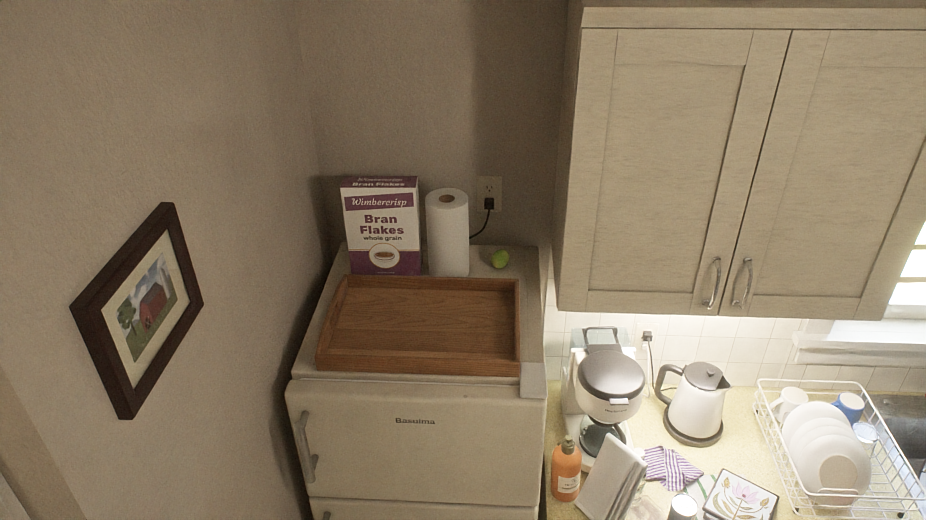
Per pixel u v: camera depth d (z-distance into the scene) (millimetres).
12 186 696
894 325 2074
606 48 1290
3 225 684
